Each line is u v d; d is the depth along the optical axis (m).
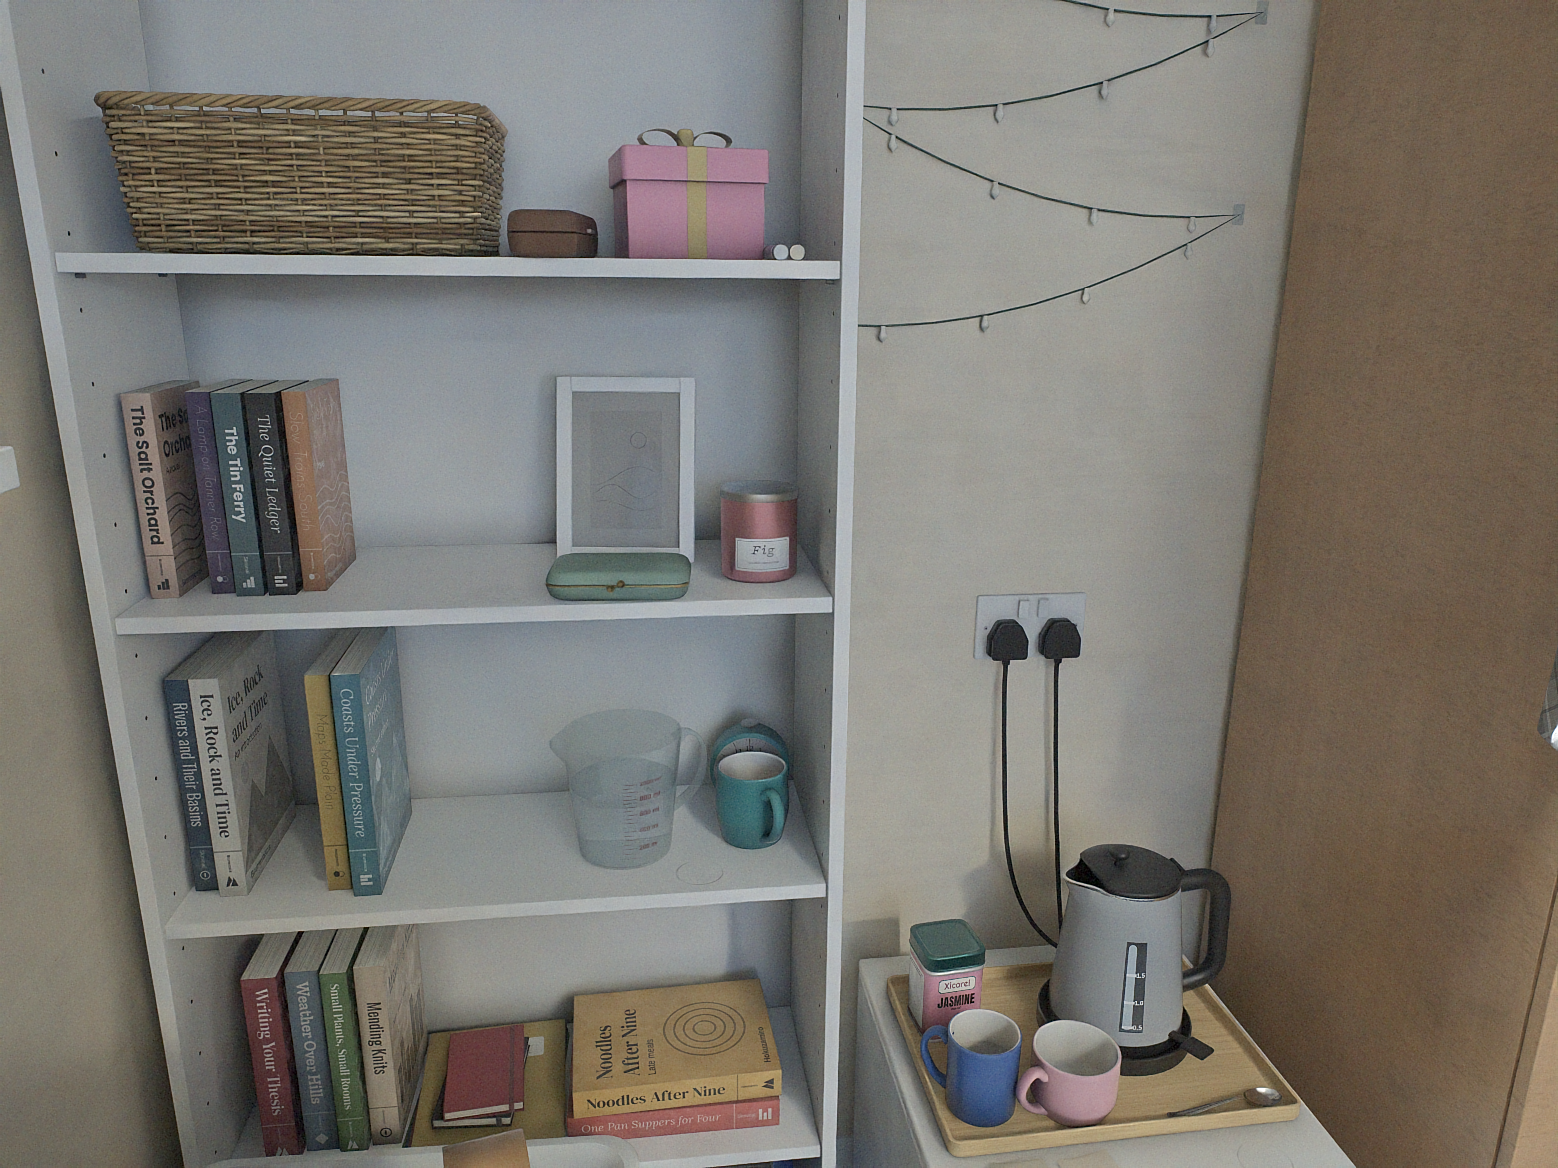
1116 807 1.549
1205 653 1.501
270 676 1.252
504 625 1.333
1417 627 1.141
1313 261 1.297
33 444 0.998
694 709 1.396
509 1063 1.347
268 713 1.241
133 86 1.094
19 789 0.960
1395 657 1.175
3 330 0.956
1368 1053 1.238
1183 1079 1.278
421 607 1.061
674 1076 1.294
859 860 1.517
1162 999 1.279
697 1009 1.411
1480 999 1.069
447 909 1.144
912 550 1.405
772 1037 1.361
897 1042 1.342
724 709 1.401
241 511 1.068
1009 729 1.493
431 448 1.266
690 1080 1.289
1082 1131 1.180
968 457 1.382
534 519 1.303
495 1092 1.300
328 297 1.208
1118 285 1.348
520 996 1.474
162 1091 1.224
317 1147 1.273
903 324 1.321
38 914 0.985
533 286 1.233
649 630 1.359
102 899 1.101
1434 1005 1.132
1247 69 1.298
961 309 1.330
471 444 1.270
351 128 0.958
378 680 1.181
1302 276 1.319
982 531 1.411
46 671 1.009
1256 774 1.448
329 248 1.001
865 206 1.283
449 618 1.061
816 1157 1.332
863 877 1.525
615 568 1.090
